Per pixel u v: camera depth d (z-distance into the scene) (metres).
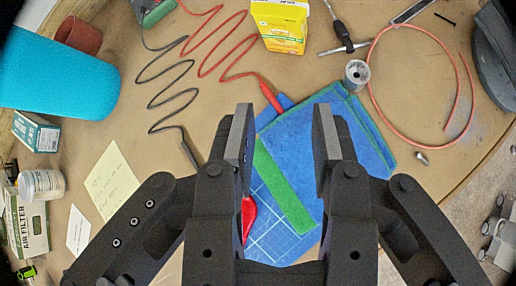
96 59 0.345
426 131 0.303
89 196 0.409
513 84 0.223
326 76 0.333
